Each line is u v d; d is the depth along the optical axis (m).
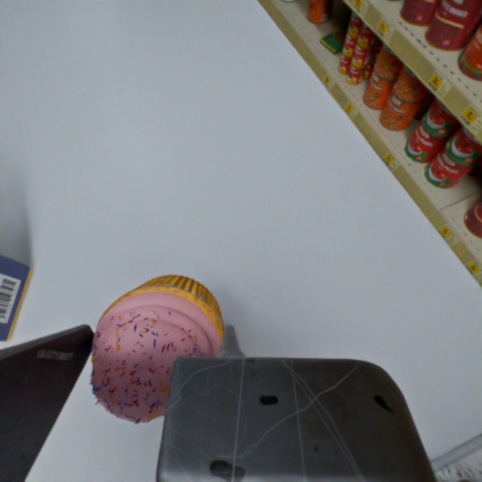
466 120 0.682
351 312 0.227
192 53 0.351
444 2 0.669
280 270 0.244
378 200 0.261
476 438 0.190
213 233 0.261
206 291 0.161
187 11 0.381
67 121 0.323
